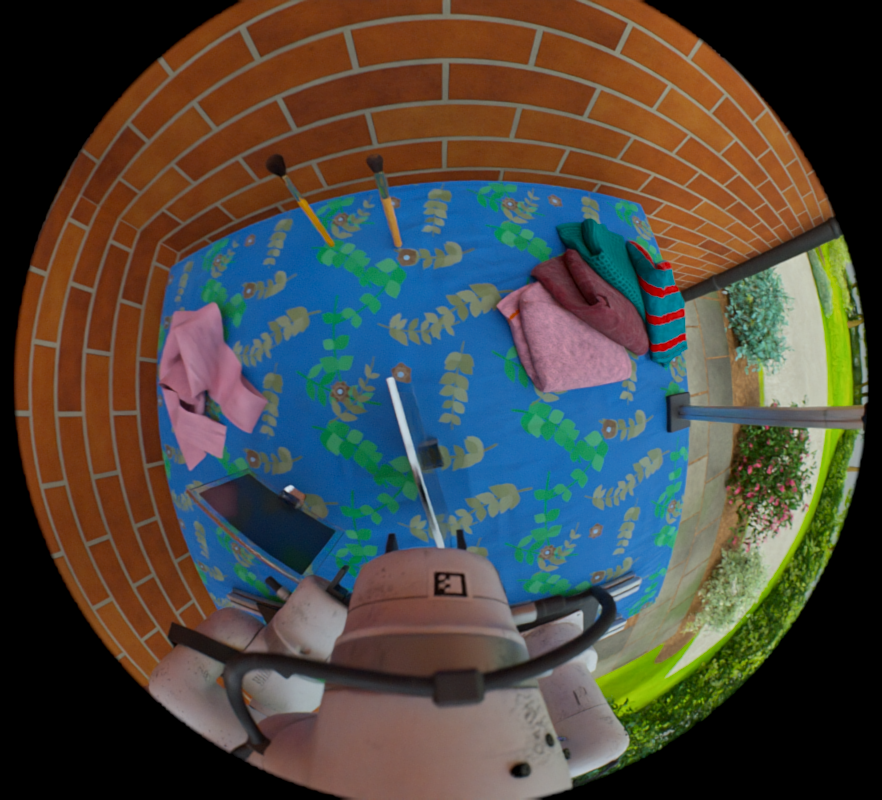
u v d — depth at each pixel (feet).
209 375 0.886
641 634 3.493
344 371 1.042
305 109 0.632
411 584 0.276
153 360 1.086
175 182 0.628
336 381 1.039
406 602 0.246
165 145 0.354
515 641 0.183
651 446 1.022
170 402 0.960
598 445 1.024
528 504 1.012
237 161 0.764
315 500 1.011
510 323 0.987
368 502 1.012
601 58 0.324
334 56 0.387
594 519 1.005
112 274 0.594
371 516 1.009
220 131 0.518
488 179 1.339
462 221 1.079
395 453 1.024
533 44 0.362
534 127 0.883
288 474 1.017
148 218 0.708
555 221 1.082
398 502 1.013
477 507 1.012
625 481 1.014
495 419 1.032
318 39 0.268
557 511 1.009
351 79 0.538
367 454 1.024
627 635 3.513
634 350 0.972
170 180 0.588
